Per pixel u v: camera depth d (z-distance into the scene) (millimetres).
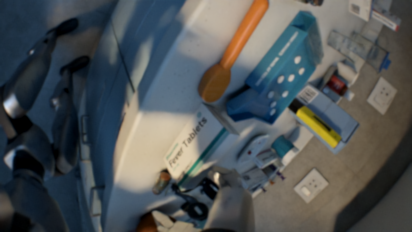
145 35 239
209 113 204
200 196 462
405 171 338
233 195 161
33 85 207
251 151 429
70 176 1056
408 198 231
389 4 374
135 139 183
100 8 604
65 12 476
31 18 335
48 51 296
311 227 530
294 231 567
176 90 178
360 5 250
